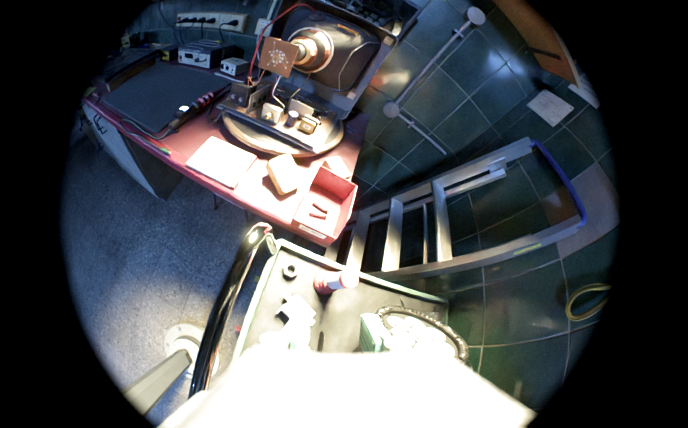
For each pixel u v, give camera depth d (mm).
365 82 487
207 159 315
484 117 560
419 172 967
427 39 395
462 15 245
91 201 374
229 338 699
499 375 183
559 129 218
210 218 945
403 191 770
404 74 556
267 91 378
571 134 169
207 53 376
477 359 275
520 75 307
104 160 503
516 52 239
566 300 126
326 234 351
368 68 442
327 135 467
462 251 545
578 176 159
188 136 317
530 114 348
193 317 648
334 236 370
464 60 403
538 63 200
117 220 534
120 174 612
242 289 872
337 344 301
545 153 272
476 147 645
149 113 257
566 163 203
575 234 157
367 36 308
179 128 309
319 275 342
